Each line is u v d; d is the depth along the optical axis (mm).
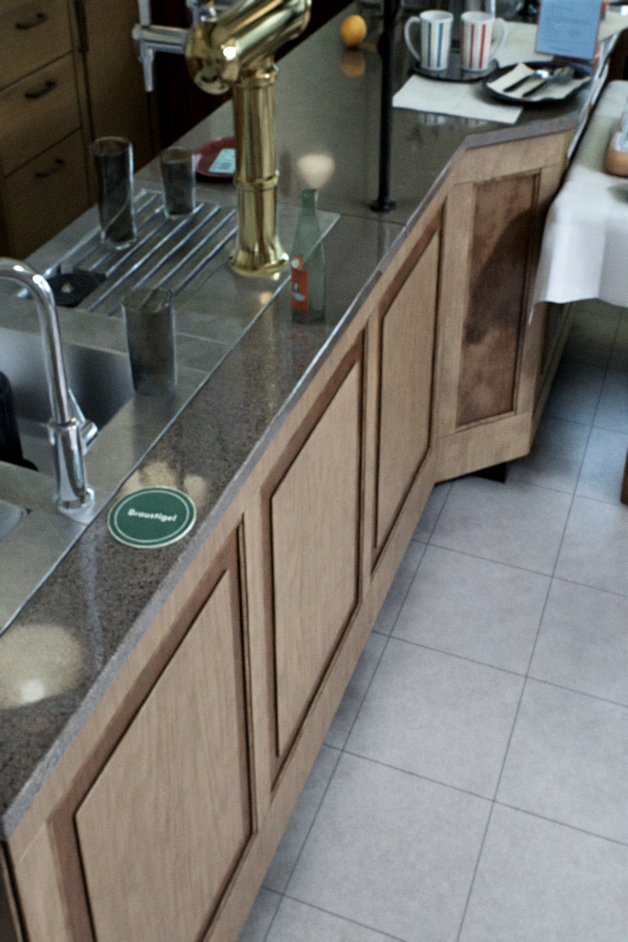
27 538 1233
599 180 2498
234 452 1368
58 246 1837
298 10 1672
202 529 1254
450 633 2470
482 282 2517
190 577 1313
